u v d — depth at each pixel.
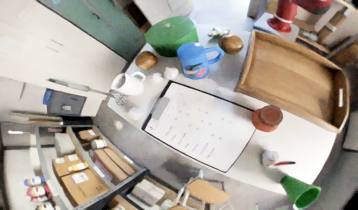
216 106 0.268
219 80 0.285
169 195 0.758
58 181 0.415
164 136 0.296
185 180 0.849
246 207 0.509
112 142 1.279
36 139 0.455
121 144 1.216
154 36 0.303
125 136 1.220
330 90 0.121
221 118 0.256
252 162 0.197
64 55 0.689
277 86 0.211
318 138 0.125
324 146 0.104
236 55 0.281
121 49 1.276
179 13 1.287
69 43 0.666
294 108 0.157
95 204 0.317
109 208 0.486
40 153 0.387
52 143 0.823
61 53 0.650
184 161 0.915
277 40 0.208
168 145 0.287
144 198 0.686
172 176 0.904
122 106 0.386
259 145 0.204
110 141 1.296
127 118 0.364
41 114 0.882
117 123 1.314
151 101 0.345
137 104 0.362
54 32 0.470
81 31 0.694
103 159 0.880
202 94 0.288
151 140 1.089
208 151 0.245
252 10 0.876
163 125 0.305
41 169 0.310
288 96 0.193
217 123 0.256
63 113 0.993
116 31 1.037
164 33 0.290
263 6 0.509
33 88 0.695
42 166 0.313
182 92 0.310
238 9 1.105
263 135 0.207
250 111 0.232
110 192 0.486
